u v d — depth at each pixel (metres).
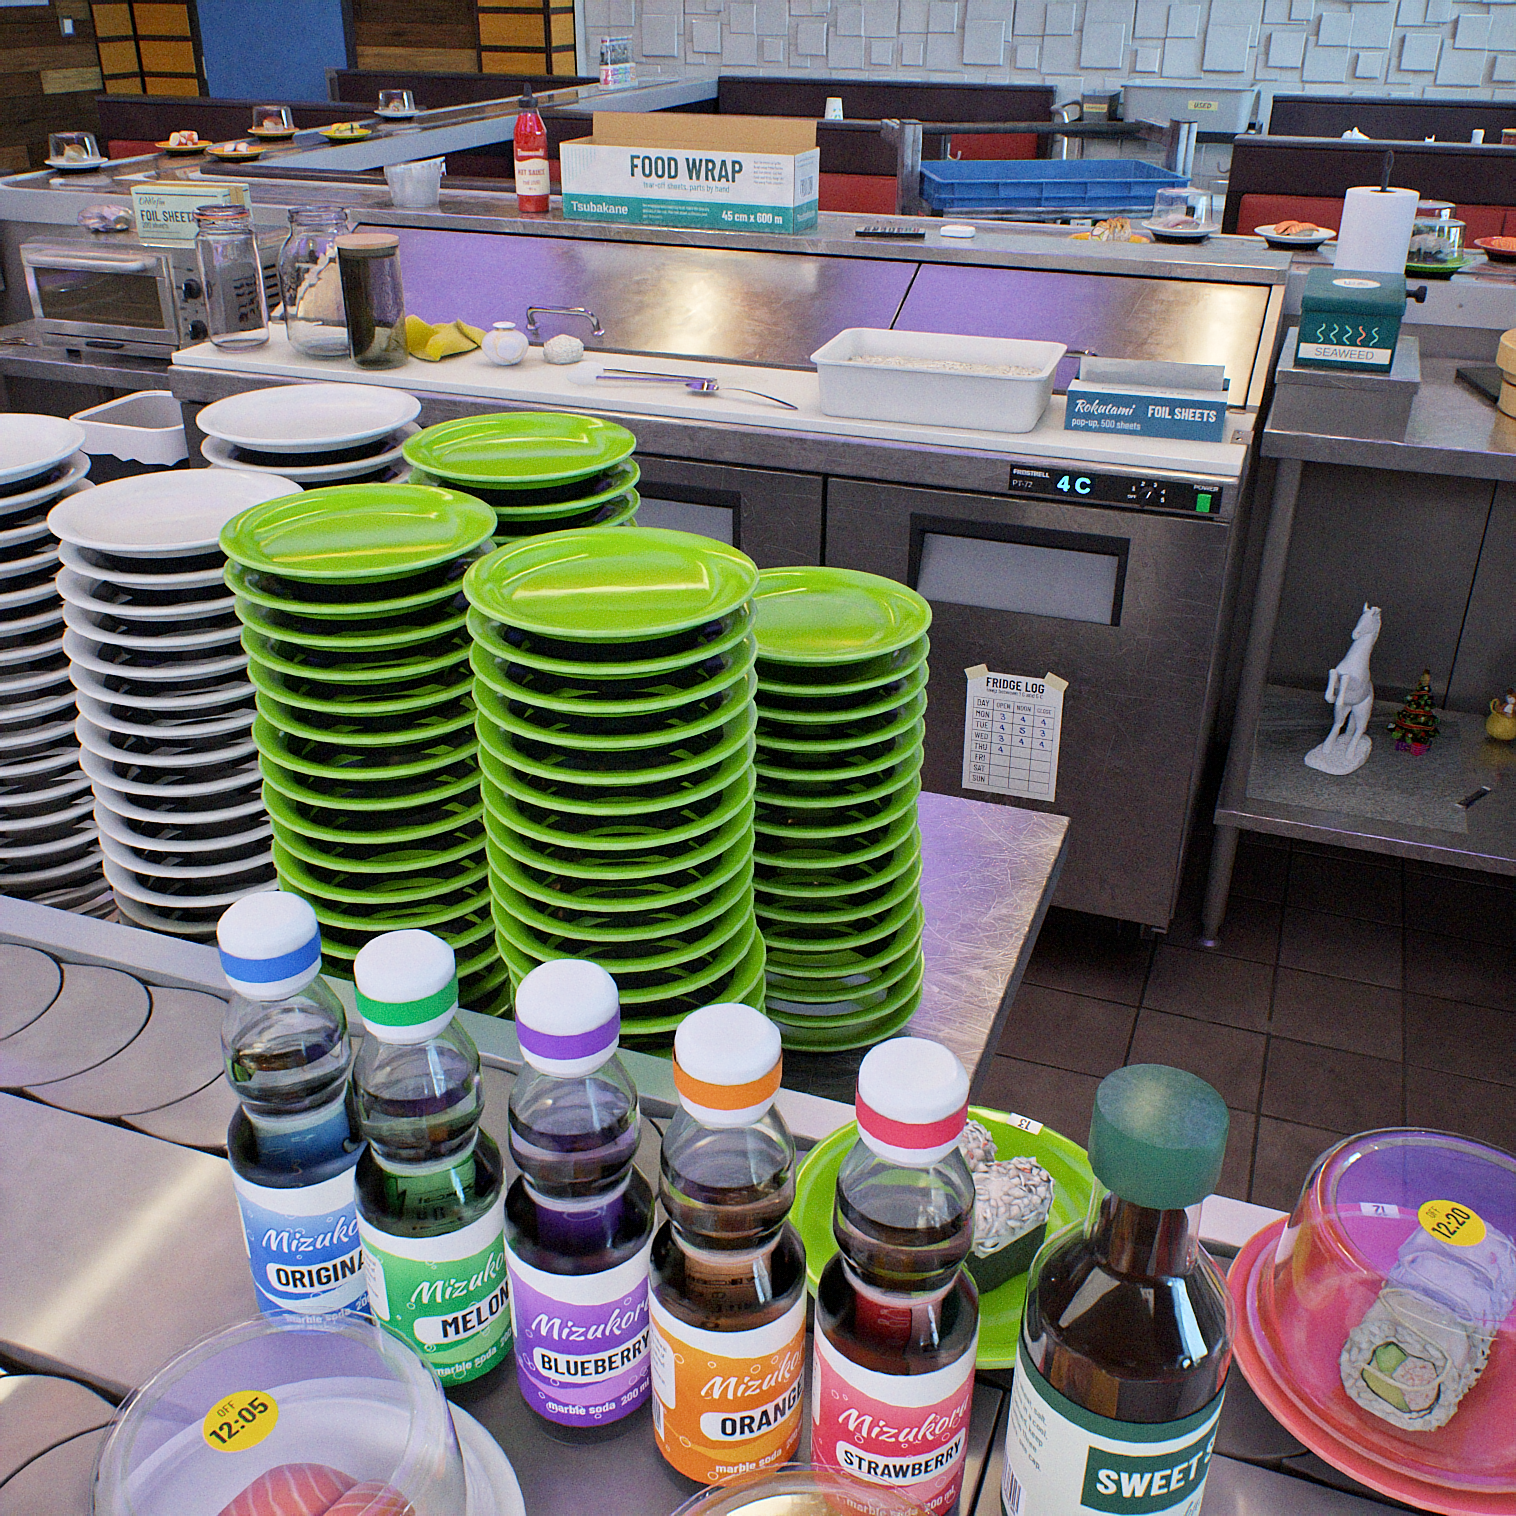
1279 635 3.020
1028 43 6.491
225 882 1.002
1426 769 2.708
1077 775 2.432
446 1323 0.570
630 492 1.027
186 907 0.997
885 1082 0.465
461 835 0.998
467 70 7.059
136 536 0.920
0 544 0.962
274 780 0.872
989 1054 1.080
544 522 0.961
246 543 0.835
